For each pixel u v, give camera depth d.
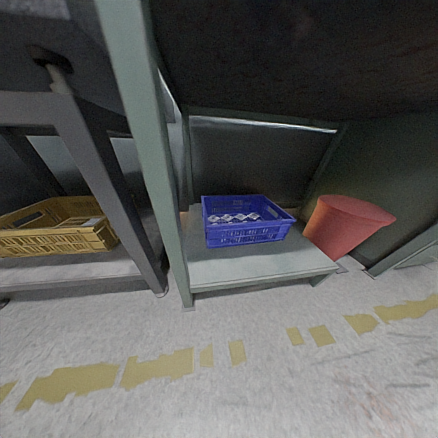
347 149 0.760
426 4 0.145
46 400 0.291
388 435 0.270
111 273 0.411
